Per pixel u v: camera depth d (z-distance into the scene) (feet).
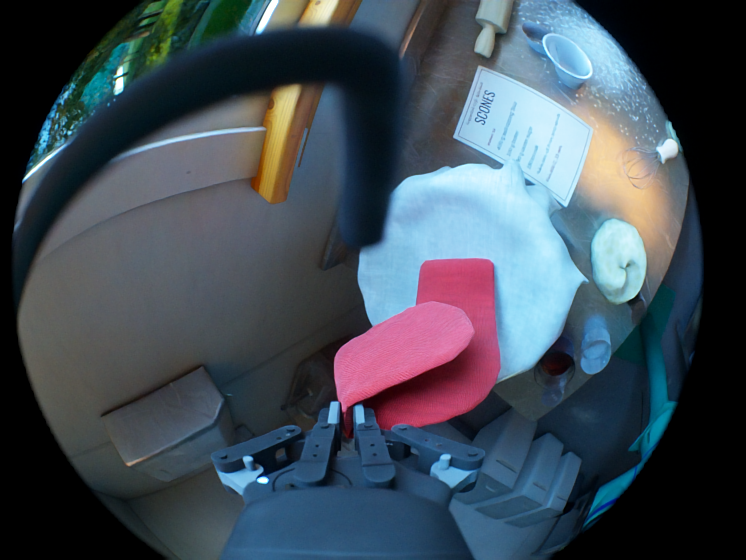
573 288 0.806
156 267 0.965
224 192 1.051
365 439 0.387
